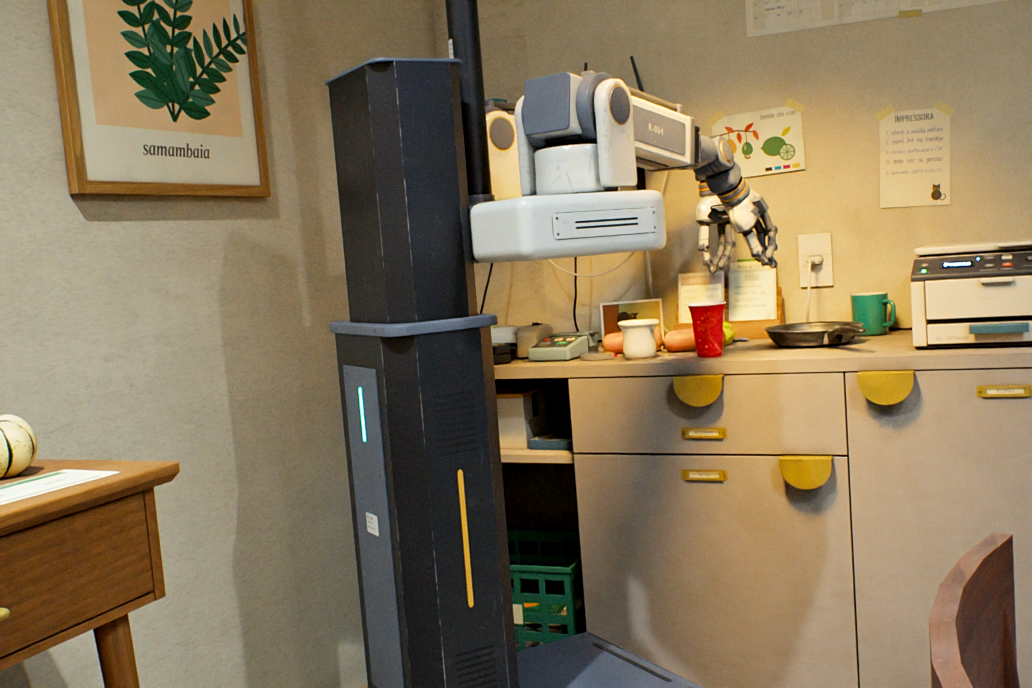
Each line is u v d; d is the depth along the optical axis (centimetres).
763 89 254.7
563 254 155.8
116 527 130.2
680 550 224.1
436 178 165.3
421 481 164.7
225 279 209.5
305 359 232.0
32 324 168.5
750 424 214.9
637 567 228.5
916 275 206.4
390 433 165.0
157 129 192.3
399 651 171.2
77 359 176.3
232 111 210.7
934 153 241.1
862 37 244.4
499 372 236.0
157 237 193.3
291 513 226.2
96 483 126.2
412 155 163.2
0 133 164.1
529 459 238.3
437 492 165.3
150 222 191.9
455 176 166.9
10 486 128.0
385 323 167.0
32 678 166.6
